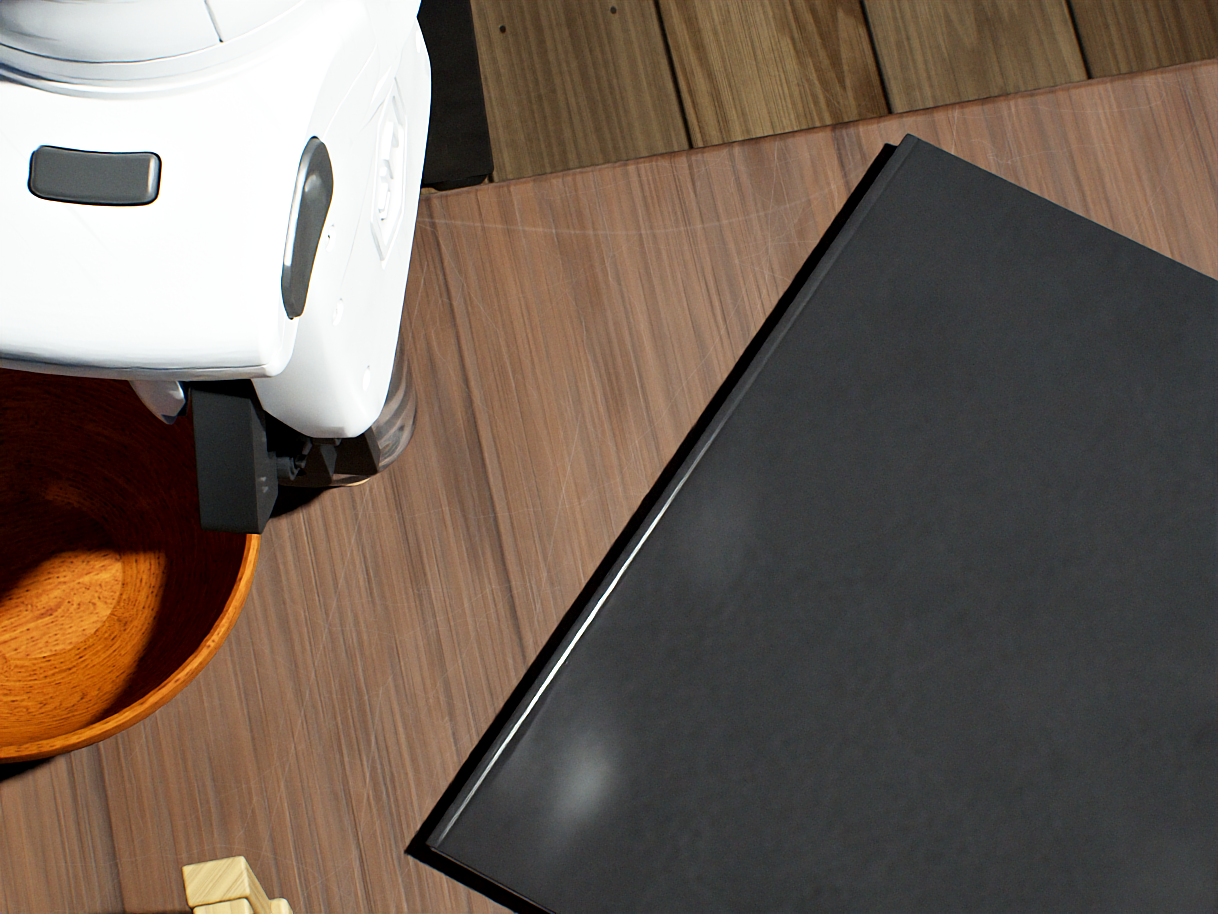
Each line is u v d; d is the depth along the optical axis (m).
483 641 0.870
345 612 0.874
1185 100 0.918
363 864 0.851
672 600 0.862
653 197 0.911
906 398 0.879
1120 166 0.911
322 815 0.856
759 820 0.842
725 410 0.879
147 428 0.865
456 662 0.869
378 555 0.879
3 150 0.597
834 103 1.932
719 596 0.862
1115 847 0.838
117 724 0.810
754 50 1.945
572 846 0.841
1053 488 0.870
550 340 0.898
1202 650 0.855
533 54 1.947
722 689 0.854
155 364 0.597
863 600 0.861
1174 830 0.839
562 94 1.938
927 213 0.897
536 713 0.853
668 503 0.871
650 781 0.846
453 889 0.849
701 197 0.911
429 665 0.868
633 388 0.893
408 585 0.876
